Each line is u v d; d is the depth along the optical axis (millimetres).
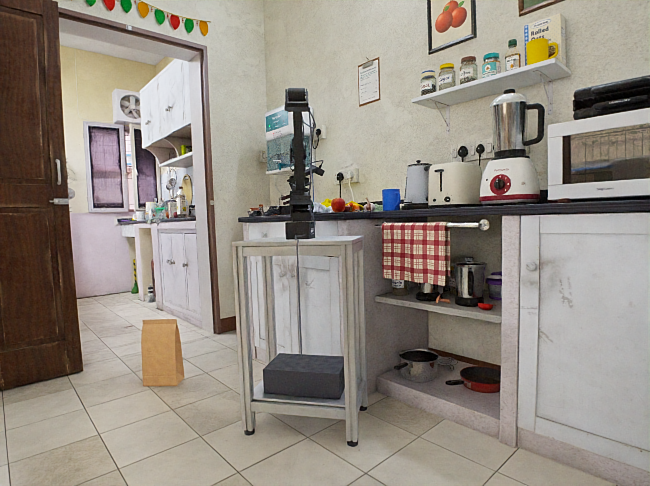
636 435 1067
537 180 1382
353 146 2416
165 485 1198
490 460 1274
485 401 1527
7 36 1865
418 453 1333
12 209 1921
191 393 1868
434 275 1443
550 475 1180
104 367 2234
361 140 2363
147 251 4172
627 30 1349
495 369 1727
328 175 2607
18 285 1945
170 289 3505
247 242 1413
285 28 2835
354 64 2356
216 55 2780
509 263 1302
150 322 1986
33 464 1304
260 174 3073
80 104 4339
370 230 1750
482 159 1800
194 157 2893
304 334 1945
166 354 1955
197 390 1901
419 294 1657
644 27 1311
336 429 1510
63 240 2075
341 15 2404
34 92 1958
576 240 1154
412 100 1835
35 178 1980
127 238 4745
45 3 1963
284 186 2988
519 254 1279
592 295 1132
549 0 1522
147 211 4238
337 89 2482
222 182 2855
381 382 1800
